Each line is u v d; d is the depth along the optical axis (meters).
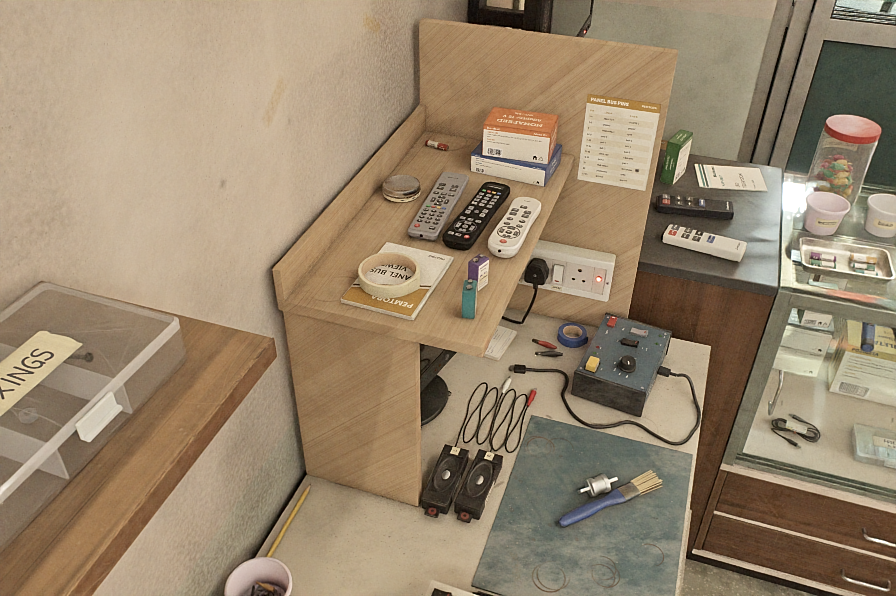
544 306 1.618
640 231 1.446
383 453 1.203
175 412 0.555
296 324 1.101
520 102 1.379
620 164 1.383
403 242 1.182
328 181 1.177
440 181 1.293
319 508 1.249
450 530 1.219
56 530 0.477
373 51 1.232
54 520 0.483
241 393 0.586
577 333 1.583
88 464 0.518
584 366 1.424
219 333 0.622
